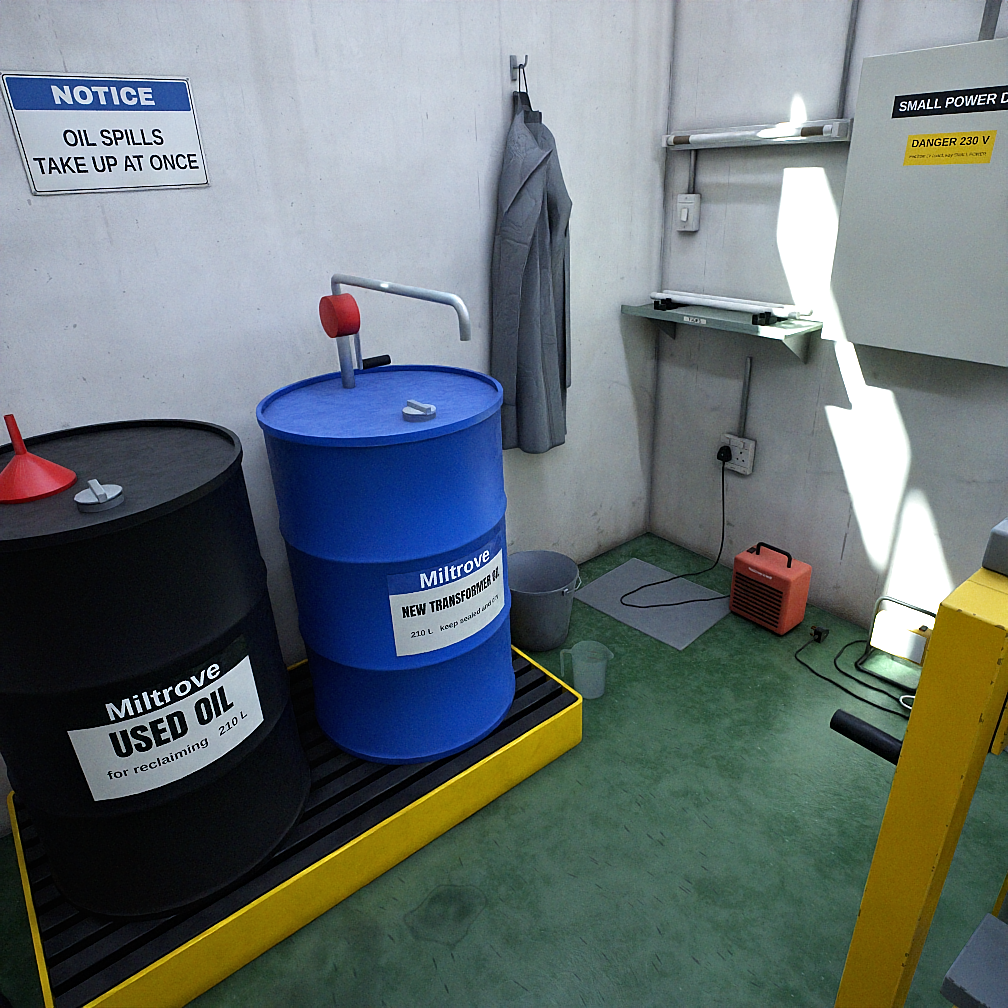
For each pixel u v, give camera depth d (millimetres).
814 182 2158
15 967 1514
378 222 1935
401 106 1875
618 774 1924
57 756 1258
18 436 1239
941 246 1804
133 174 1549
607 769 1942
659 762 1957
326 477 1476
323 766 1792
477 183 2088
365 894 1635
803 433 2433
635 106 2369
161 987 1376
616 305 2605
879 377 2176
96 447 1466
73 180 1486
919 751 481
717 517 2839
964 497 2085
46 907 1485
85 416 1639
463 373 1861
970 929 1506
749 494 2684
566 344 2337
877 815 1773
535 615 2332
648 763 1955
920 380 2086
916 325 1905
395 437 1425
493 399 1657
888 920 544
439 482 1511
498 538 1727
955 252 1784
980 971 675
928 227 1815
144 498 1220
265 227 1756
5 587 1107
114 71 1475
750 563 2440
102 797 1300
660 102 2432
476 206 2110
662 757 1973
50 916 1453
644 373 2821
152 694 1255
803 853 1685
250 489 1945
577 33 2141
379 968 1482
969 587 453
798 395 2406
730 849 1703
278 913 1507
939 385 2049
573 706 1956
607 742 2032
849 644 2383
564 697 1987
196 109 1587
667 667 2321
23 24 1365
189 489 1212
